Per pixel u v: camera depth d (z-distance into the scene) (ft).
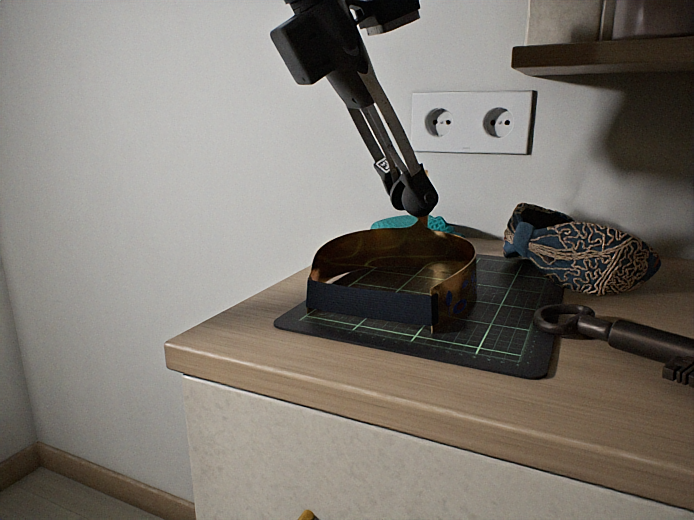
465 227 2.437
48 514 4.071
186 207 3.157
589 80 2.066
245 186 2.926
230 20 2.697
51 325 4.080
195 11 2.775
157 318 3.525
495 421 0.980
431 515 1.109
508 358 1.209
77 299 3.853
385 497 1.151
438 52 2.288
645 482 0.880
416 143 2.409
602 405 1.029
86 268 3.716
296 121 2.681
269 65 2.666
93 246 3.622
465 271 1.447
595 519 0.950
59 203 3.662
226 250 3.107
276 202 2.863
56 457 4.473
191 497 3.867
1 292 4.169
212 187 3.031
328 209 2.732
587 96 2.083
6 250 4.085
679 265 1.970
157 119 3.079
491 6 2.150
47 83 3.405
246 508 1.364
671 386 1.099
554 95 2.133
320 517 1.254
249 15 2.642
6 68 3.541
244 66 2.731
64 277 3.853
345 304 1.407
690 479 0.847
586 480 0.926
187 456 3.764
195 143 3.002
